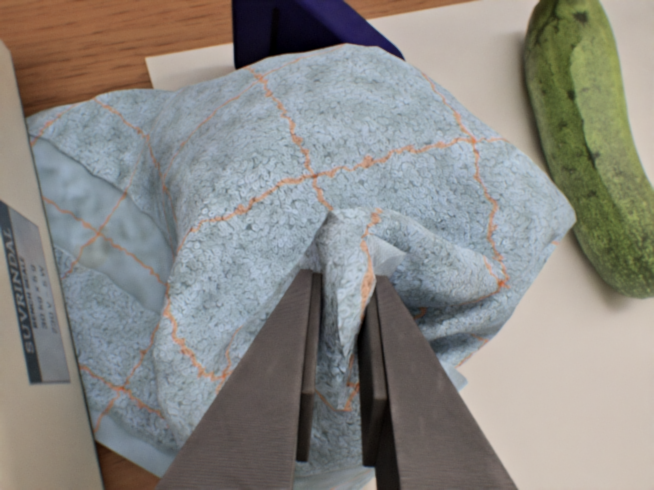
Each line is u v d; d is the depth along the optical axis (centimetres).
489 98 27.0
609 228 22.3
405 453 5.7
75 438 15.6
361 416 7.9
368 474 13.6
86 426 16.9
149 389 19.4
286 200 12.8
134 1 24.9
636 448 22.7
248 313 12.6
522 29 28.8
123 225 20.5
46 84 22.9
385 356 7.2
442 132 14.0
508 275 13.7
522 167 14.1
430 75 26.7
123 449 18.8
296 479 11.5
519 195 13.8
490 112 26.7
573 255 25.0
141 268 20.0
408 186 13.8
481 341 17.7
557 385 22.9
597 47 23.1
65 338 17.3
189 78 24.1
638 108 28.6
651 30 30.6
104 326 19.9
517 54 28.2
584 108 23.0
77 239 20.7
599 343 23.9
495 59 27.8
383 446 6.7
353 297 8.0
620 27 30.2
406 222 10.7
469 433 6.0
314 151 13.0
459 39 27.8
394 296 8.7
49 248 18.4
